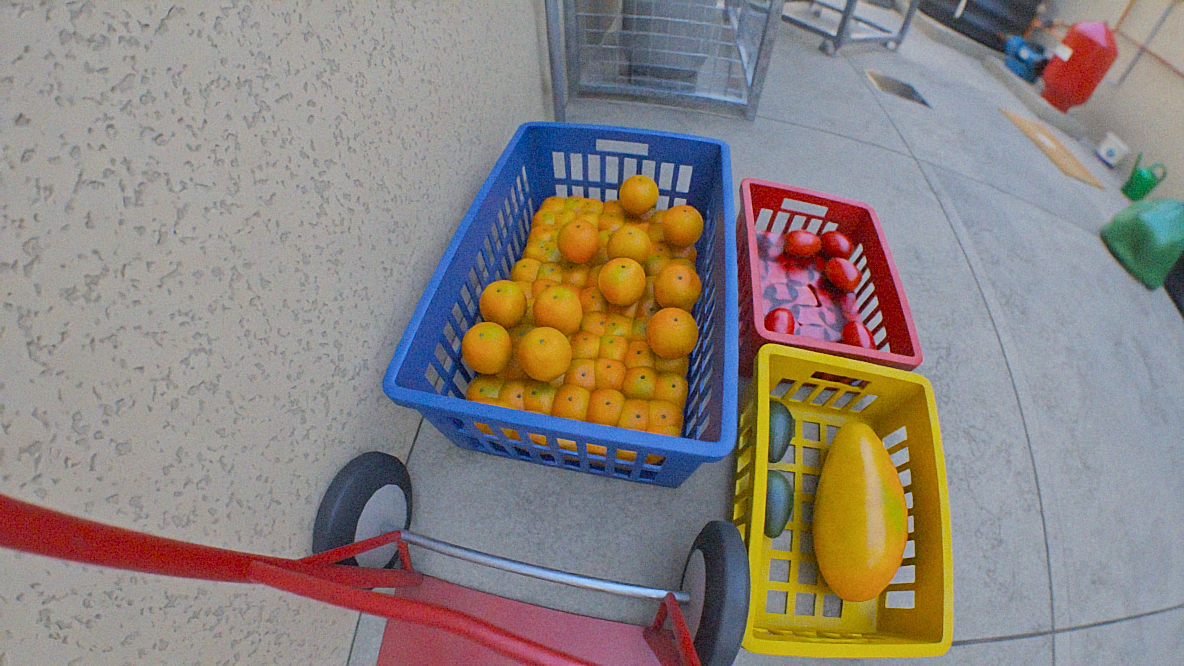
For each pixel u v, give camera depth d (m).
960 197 0.985
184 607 0.229
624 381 0.610
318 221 0.358
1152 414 0.591
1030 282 0.813
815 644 0.360
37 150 0.097
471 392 0.600
